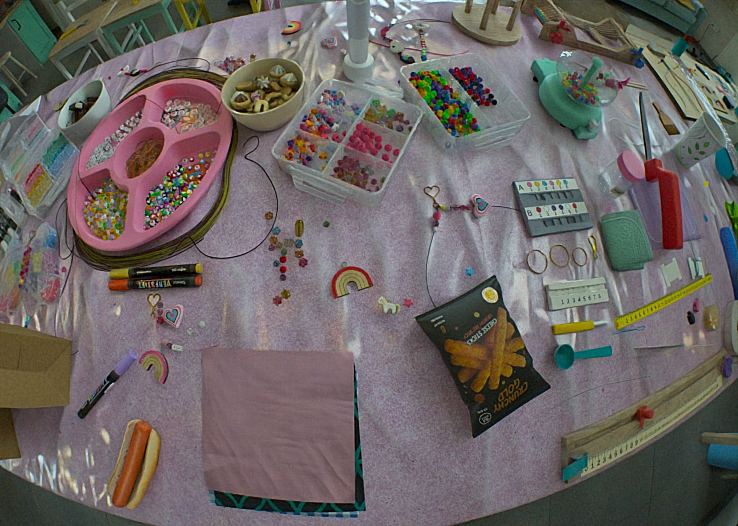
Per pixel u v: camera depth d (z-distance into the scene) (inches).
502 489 11.01
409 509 10.98
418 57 17.91
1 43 48.30
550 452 11.35
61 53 43.71
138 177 14.47
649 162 14.55
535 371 11.50
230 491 11.15
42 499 32.08
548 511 33.24
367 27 13.95
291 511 10.95
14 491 31.35
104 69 19.61
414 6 19.92
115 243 13.42
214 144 15.90
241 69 15.27
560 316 13.15
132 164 15.61
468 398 11.23
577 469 10.11
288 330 13.33
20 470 10.47
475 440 11.78
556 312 13.22
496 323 11.73
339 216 14.75
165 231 14.55
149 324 13.45
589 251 14.02
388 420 12.18
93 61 64.79
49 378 11.15
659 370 11.96
